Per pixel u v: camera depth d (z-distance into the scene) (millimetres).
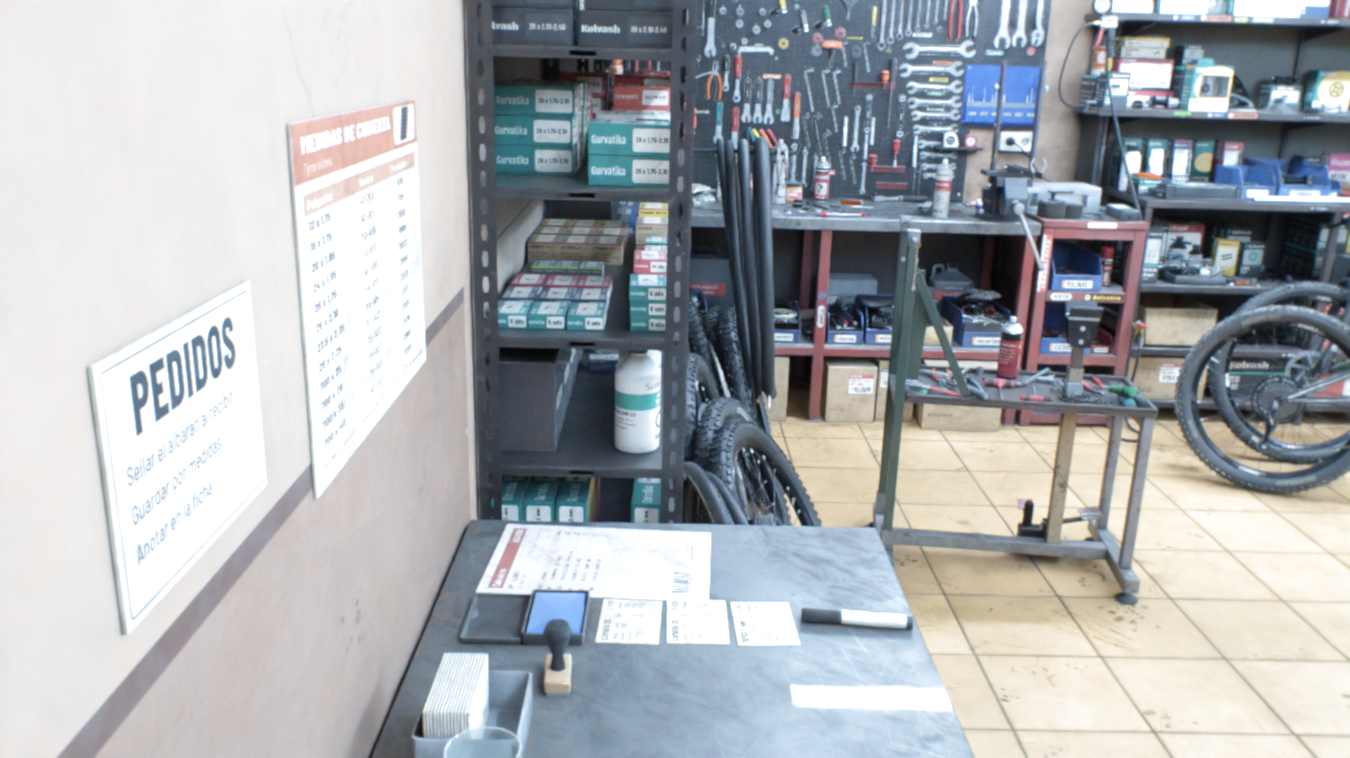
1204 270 4710
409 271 1204
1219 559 3555
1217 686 2829
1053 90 4983
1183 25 4906
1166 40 4787
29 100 485
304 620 882
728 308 3690
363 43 1014
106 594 563
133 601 585
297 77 836
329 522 943
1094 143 4872
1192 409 4183
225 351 701
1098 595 3292
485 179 1651
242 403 731
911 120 5012
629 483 2308
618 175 1611
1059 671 2876
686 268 1601
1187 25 4906
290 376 835
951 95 4967
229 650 728
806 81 4935
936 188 4574
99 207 547
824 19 4881
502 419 1734
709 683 1216
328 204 908
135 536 586
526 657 1257
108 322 559
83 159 531
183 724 659
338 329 945
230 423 712
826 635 1323
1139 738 2601
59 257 512
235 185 720
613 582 1437
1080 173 5028
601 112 1847
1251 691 2811
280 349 812
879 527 3526
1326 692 2816
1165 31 4912
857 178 5069
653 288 1661
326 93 908
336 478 961
